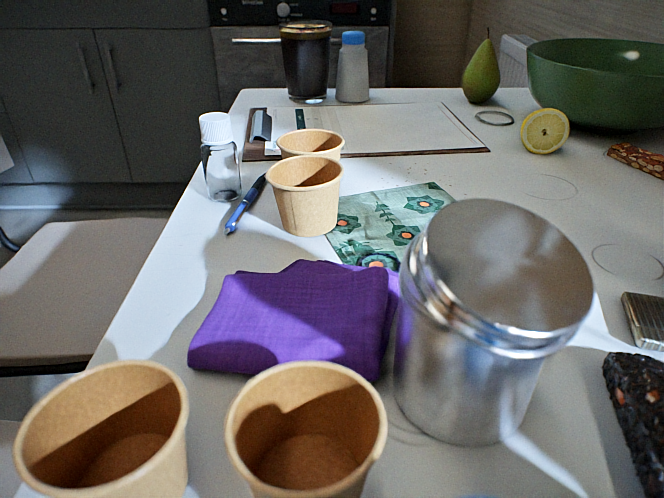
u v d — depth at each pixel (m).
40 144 1.817
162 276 0.401
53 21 1.580
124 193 2.009
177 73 1.677
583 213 0.493
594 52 0.786
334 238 0.449
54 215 1.990
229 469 0.256
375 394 0.227
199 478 0.251
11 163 0.979
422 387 0.256
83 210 2.026
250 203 0.502
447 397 0.247
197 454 0.263
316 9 1.530
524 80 1.307
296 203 0.427
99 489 0.188
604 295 0.380
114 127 1.783
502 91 0.883
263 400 0.242
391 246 0.438
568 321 0.207
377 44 1.595
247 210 0.498
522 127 0.614
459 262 0.220
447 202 0.509
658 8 0.912
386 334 0.330
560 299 0.215
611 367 0.297
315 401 0.255
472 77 0.787
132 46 1.626
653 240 0.449
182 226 0.471
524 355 0.210
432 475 0.253
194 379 0.308
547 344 0.210
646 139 0.673
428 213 0.490
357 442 0.249
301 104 0.814
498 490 0.246
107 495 0.195
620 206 0.506
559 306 0.212
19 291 0.851
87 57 1.644
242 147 0.648
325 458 0.254
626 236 0.455
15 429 0.611
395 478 0.251
